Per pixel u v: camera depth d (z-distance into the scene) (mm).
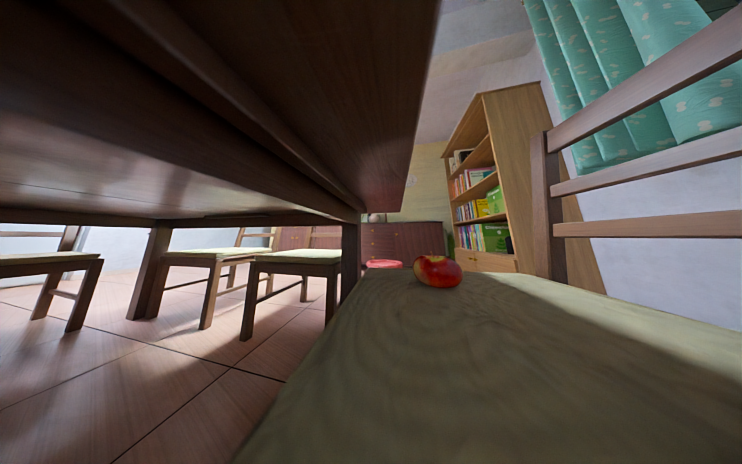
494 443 62
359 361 102
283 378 460
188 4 72
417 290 230
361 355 107
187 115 107
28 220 581
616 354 109
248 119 114
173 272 1827
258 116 117
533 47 914
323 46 88
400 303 185
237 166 140
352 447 61
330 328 144
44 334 668
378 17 76
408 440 63
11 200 463
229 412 371
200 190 362
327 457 58
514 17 884
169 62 77
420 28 80
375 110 133
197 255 794
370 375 91
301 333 675
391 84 110
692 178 451
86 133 71
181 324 743
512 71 1076
